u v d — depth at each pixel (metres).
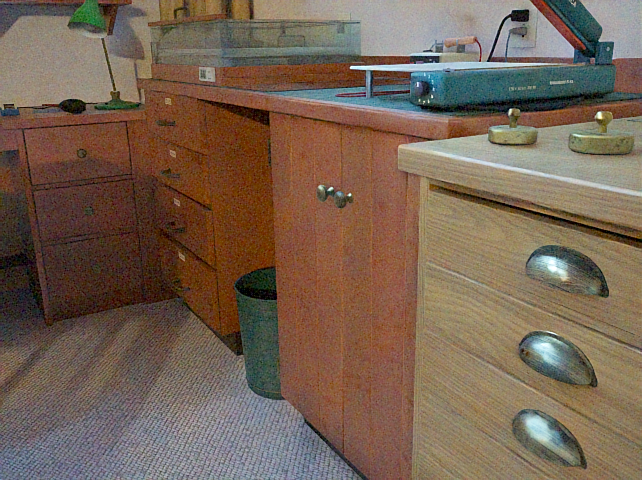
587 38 1.153
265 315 1.755
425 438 0.930
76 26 2.320
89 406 1.836
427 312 0.875
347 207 1.229
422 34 1.841
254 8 2.731
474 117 0.951
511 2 1.547
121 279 2.473
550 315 0.689
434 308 0.860
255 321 1.776
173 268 2.342
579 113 1.068
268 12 2.628
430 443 0.922
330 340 1.381
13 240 2.678
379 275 1.173
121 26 2.724
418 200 1.037
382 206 1.128
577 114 1.066
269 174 2.014
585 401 0.667
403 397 1.173
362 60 2.097
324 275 1.355
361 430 1.330
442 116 0.944
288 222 1.460
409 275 1.093
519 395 0.749
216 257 1.987
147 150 2.405
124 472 1.548
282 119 1.400
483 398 0.805
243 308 1.795
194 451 1.624
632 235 0.593
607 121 0.728
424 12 1.818
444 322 0.847
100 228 2.381
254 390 1.880
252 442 1.657
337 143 1.221
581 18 1.115
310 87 1.601
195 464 1.573
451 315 0.832
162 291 2.578
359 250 1.218
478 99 1.019
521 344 0.730
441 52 1.600
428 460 0.933
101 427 1.734
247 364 1.873
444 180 0.755
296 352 1.542
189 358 2.110
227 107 1.884
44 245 2.291
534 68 1.079
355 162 1.179
